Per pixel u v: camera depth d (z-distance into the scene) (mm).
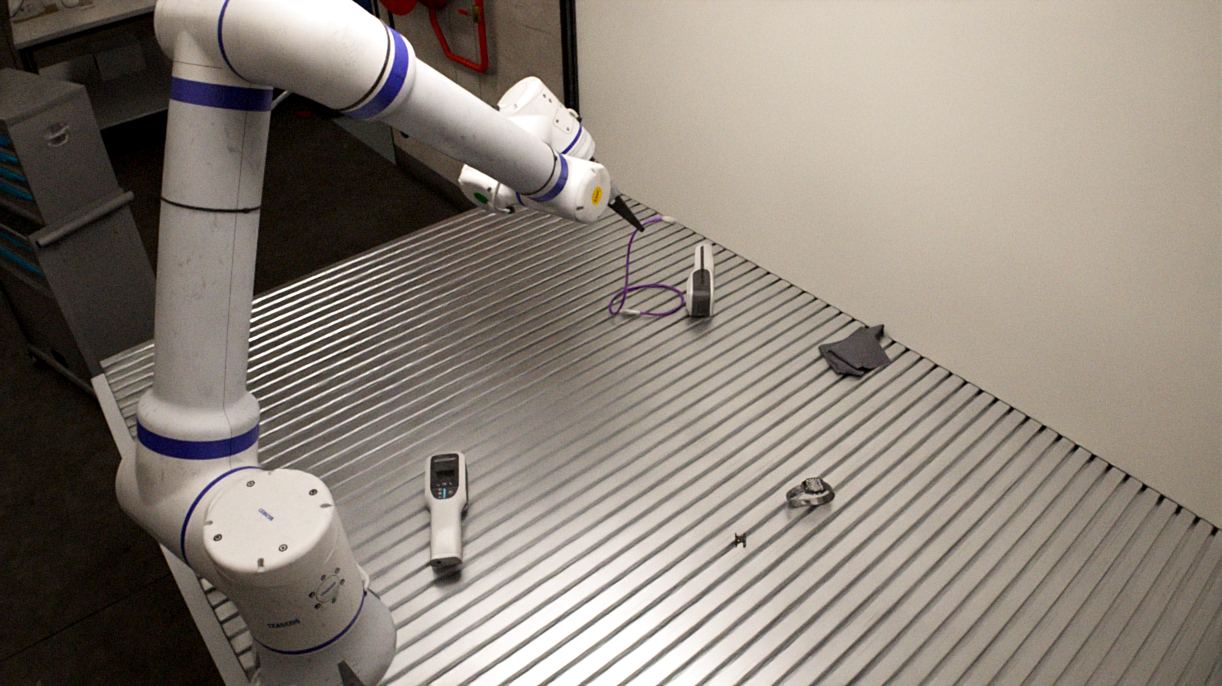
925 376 1554
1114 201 1156
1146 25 1009
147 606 2026
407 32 3424
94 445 2514
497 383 1537
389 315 1719
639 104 1937
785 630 1108
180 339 921
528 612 1140
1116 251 1185
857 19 1378
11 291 2576
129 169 4255
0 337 3011
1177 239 1100
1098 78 1097
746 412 1464
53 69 5217
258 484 952
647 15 1784
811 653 1091
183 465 951
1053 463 1344
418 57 3435
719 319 1690
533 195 1235
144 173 4199
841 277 1669
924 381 1524
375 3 3423
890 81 1382
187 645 1937
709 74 1716
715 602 1148
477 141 1046
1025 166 1251
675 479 1338
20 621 1965
